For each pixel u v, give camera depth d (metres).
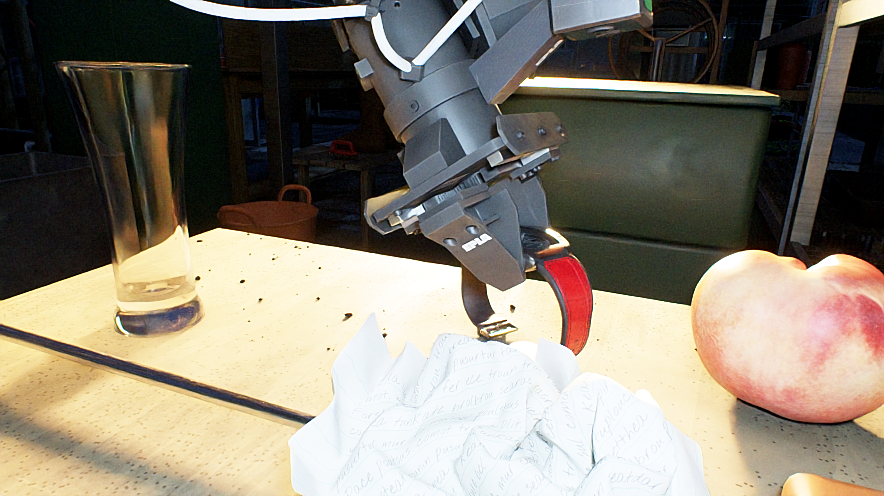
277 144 2.806
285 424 0.246
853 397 0.248
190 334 0.350
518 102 0.833
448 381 0.215
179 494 0.223
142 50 2.176
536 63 0.303
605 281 0.863
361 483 0.200
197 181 2.520
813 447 0.263
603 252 0.852
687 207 0.786
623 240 0.837
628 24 0.272
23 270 1.893
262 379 0.304
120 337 0.344
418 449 0.218
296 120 8.520
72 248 2.038
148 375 0.272
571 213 0.849
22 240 1.873
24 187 1.851
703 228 0.785
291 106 9.313
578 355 0.340
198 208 2.547
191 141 2.457
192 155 2.473
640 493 0.177
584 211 0.841
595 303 0.413
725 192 0.763
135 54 2.151
